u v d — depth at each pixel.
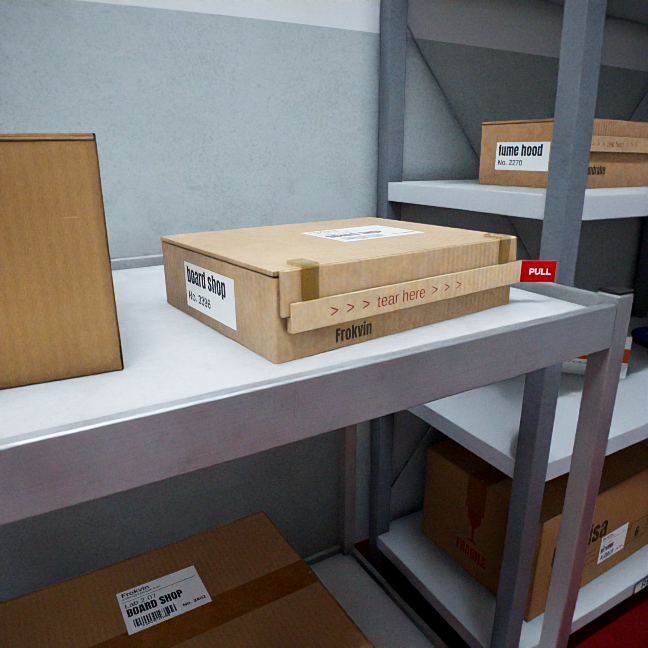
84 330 0.361
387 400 0.375
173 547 0.775
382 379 0.367
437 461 1.106
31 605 0.667
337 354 0.411
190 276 0.490
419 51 0.957
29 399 0.335
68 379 0.366
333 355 0.409
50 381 0.361
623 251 1.411
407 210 1.038
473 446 0.858
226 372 0.378
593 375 0.530
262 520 0.835
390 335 0.454
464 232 0.554
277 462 1.050
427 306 0.473
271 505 1.071
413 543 1.162
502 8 1.019
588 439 0.546
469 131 1.059
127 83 0.748
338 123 0.920
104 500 0.898
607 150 0.783
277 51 0.836
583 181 0.642
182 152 0.809
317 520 1.141
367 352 0.415
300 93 0.873
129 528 0.934
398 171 0.958
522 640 0.919
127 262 0.727
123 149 0.769
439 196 0.840
